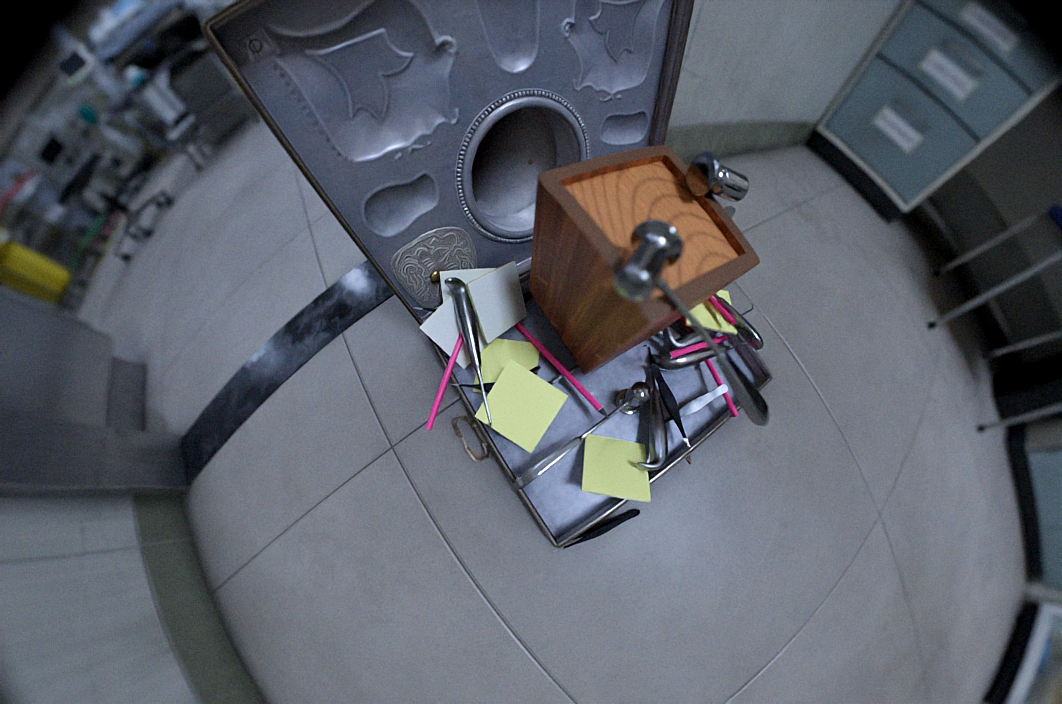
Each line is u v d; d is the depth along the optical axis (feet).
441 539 0.948
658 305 0.477
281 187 1.501
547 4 0.278
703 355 0.961
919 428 1.012
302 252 1.275
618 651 0.850
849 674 0.723
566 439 1.015
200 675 0.513
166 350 1.177
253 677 0.743
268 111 0.230
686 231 0.524
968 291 1.351
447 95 0.410
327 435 1.030
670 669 0.822
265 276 1.252
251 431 1.034
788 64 0.702
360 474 0.997
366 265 1.213
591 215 0.502
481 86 0.423
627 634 0.865
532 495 0.976
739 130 1.228
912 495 0.924
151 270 1.473
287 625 0.836
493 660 0.845
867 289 1.232
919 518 0.888
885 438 1.005
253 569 0.887
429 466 1.005
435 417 1.045
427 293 0.931
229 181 1.702
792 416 1.037
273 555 0.909
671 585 0.904
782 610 0.852
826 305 1.179
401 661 0.832
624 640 0.860
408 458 1.011
